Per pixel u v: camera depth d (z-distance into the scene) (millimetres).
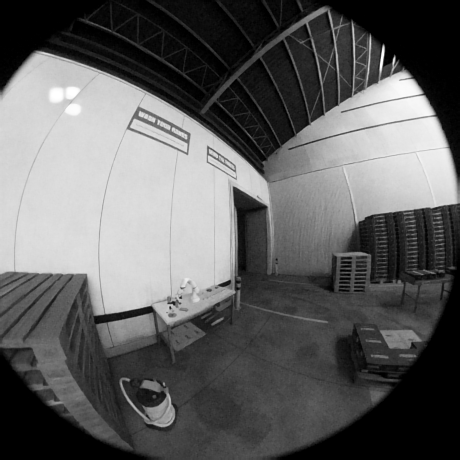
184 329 1806
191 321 2091
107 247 1375
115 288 1351
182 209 2409
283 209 6059
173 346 1339
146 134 1881
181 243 2311
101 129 1270
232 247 3459
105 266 1313
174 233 2225
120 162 1563
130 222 1667
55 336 177
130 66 1443
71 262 981
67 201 1003
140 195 1814
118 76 1270
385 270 1861
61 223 937
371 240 2405
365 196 3099
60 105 674
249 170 5120
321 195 4641
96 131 1215
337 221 4045
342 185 3884
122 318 1282
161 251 1996
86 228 1186
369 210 2965
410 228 1300
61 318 282
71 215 1043
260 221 6633
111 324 1155
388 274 1732
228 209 3545
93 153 1234
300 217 5378
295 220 5547
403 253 1421
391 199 2190
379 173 2517
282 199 6137
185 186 2512
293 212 5654
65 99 698
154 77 1951
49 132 679
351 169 3502
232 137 4760
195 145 2835
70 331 305
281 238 5998
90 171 1227
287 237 5778
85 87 867
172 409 433
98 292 1162
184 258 2317
